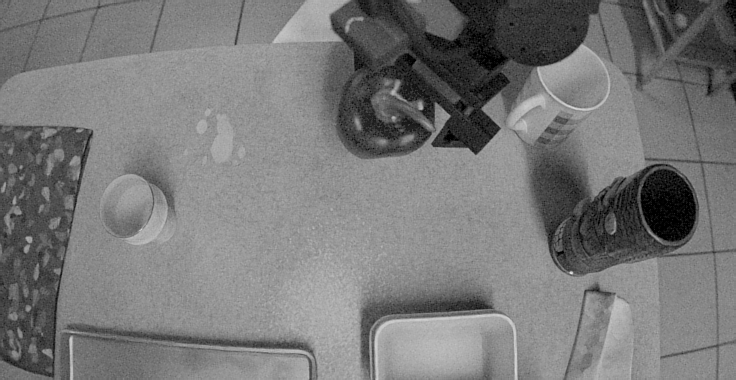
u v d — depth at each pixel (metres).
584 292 0.451
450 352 0.436
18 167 0.483
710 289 1.158
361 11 0.227
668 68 1.359
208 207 0.477
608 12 1.414
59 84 0.522
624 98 0.513
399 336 0.440
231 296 0.453
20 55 1.389
